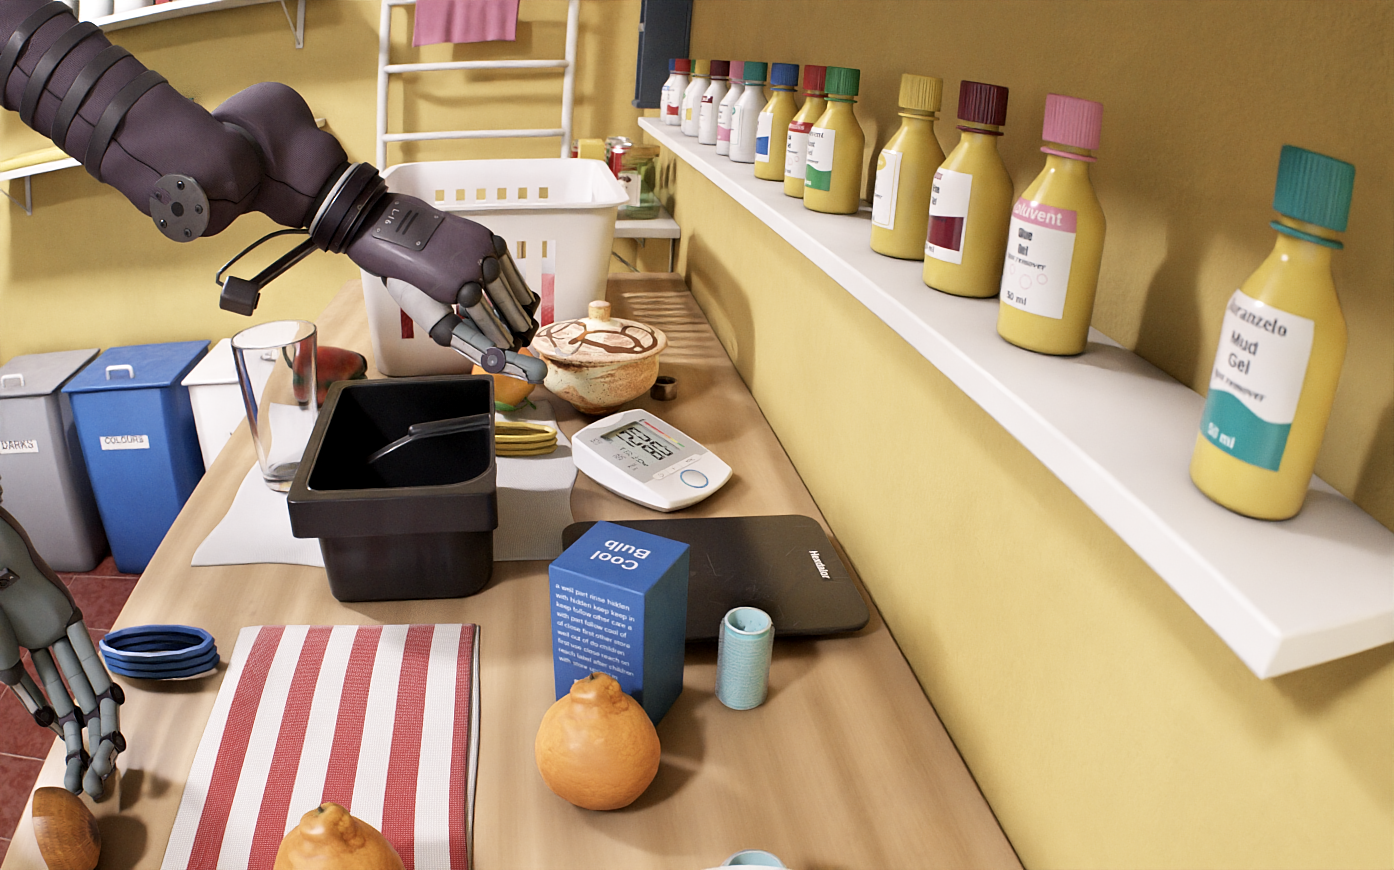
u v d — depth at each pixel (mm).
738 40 1128
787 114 732
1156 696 356
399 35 1975
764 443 966
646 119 1409
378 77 1953
